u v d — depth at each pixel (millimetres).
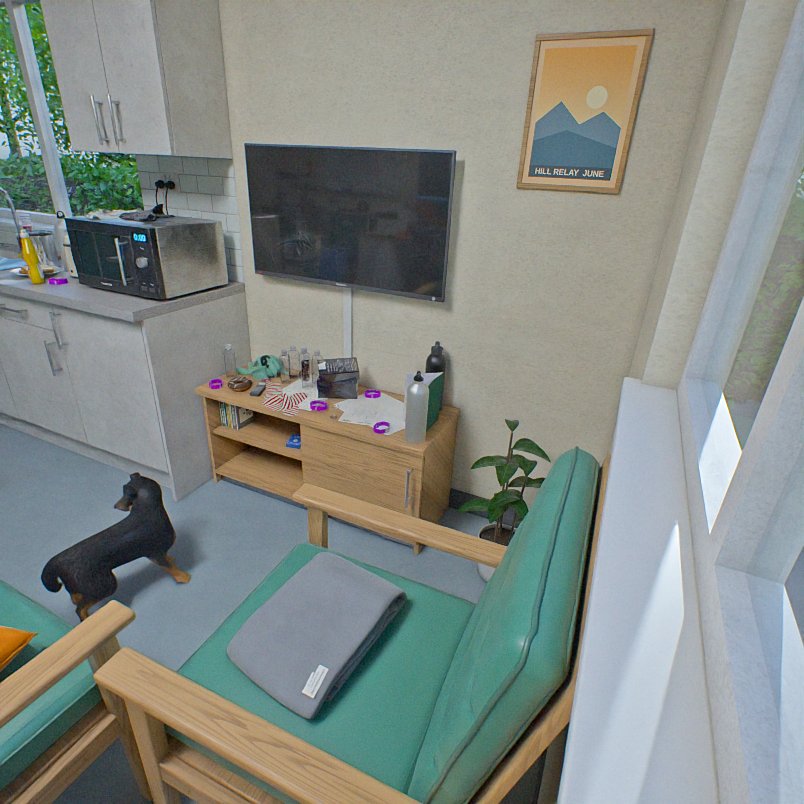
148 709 848
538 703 579
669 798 355
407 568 1981
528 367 1942
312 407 2048
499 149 1696
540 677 554
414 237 1871
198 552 2010
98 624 988
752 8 784
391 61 1736
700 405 860
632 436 850
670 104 1458
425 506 1996
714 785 364
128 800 1229
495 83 1627
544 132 1613
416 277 1928
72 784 1255
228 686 1025
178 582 1864
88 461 2564
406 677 1061
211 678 1041
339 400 2155
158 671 903
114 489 2361
